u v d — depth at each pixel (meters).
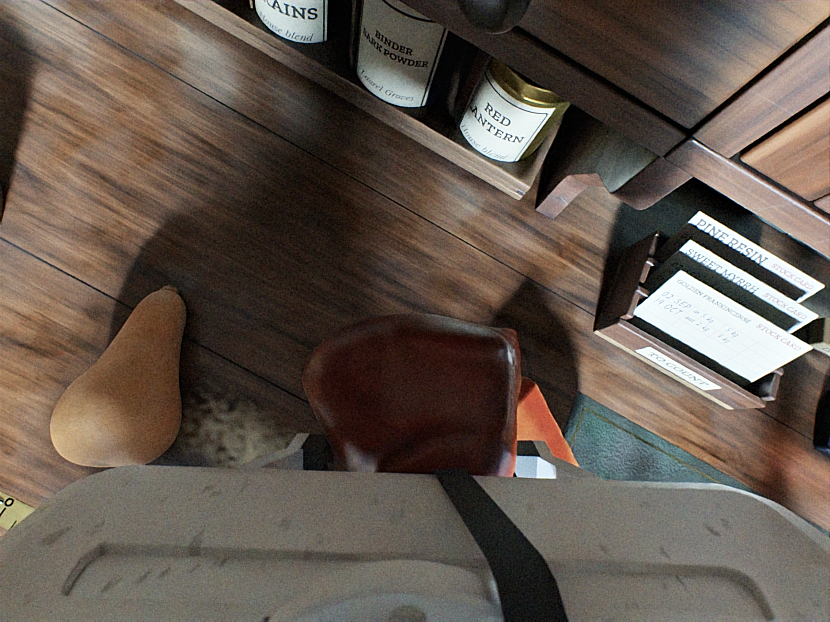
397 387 0.158
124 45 0.379
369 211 0.386
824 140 0.163
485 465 0.160
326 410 0.166
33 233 0.328
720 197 0.469
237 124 0.382
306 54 0.384
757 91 0.160
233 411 0.325
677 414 0.396
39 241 0.328
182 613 0.085
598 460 0.370
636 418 0.387
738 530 0.113
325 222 0.375
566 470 0.157
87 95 0.362
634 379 0.396
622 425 0.382
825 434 0.410
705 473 0.387
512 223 0.411
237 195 0.366
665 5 0.150
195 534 0.108
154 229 0.346
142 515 0.115
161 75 0.379
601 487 0.131
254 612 0.086
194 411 0.320
